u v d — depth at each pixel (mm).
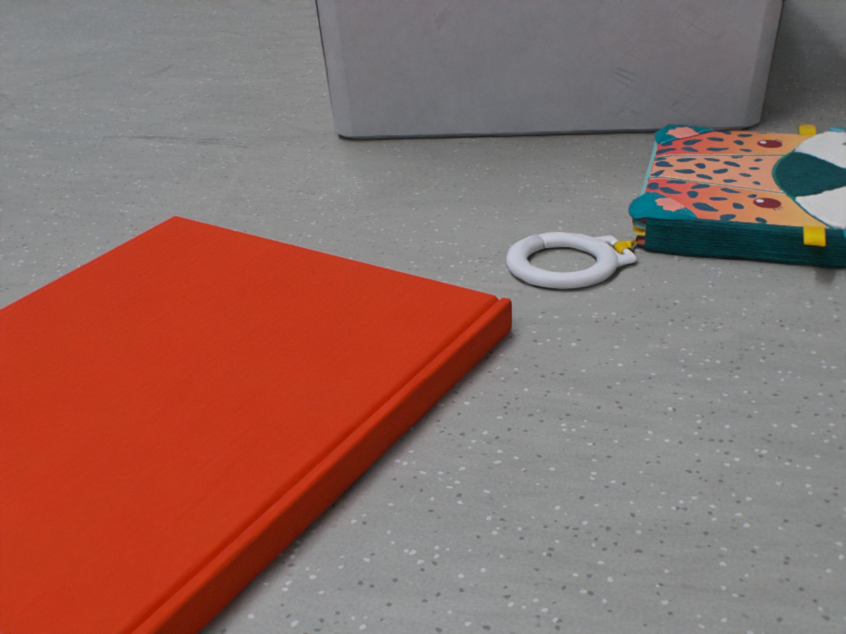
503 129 847
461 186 770
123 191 786
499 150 828
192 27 1183
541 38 808
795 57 1004
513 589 422
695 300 614
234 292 601
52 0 1320
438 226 713
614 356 566
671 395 533
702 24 798
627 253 655
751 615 405
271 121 906
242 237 663
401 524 457
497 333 575
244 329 565
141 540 424
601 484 475
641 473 481
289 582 430
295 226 722
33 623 388
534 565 433
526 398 535
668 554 435
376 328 560
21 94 997
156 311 585
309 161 824
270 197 766
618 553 437
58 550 421
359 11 801
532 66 819
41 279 669
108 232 725
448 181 779
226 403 505
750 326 587
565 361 564
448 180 781
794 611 406
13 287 661
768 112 879
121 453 474
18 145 879
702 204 672
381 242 696
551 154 817
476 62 819
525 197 749
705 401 527
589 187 760
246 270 624
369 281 606
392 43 813
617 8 794
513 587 422
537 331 591
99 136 890
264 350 545
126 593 399
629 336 583
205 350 548
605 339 581
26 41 1159
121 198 775
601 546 441
